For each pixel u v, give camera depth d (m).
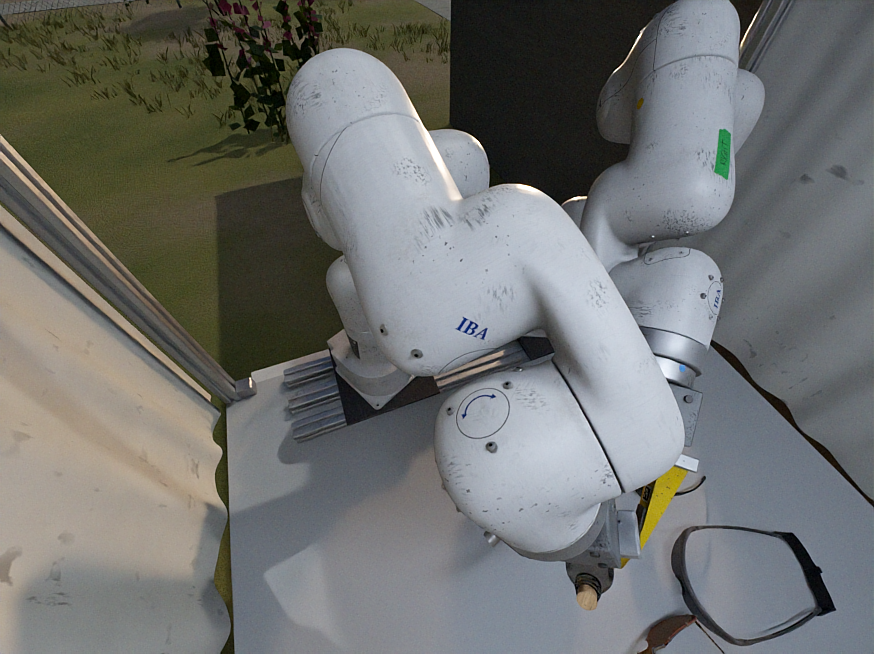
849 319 0.547
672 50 0.284
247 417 0.668
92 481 0.343
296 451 0.629
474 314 0.168
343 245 0.195
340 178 0.183
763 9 0.499
